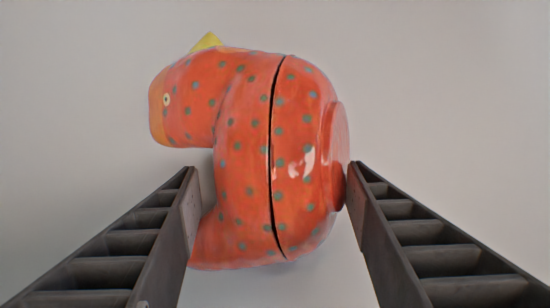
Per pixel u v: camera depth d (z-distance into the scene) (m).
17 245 0.179
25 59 0.177
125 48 0.180
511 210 0.192
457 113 0.190
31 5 0.177
